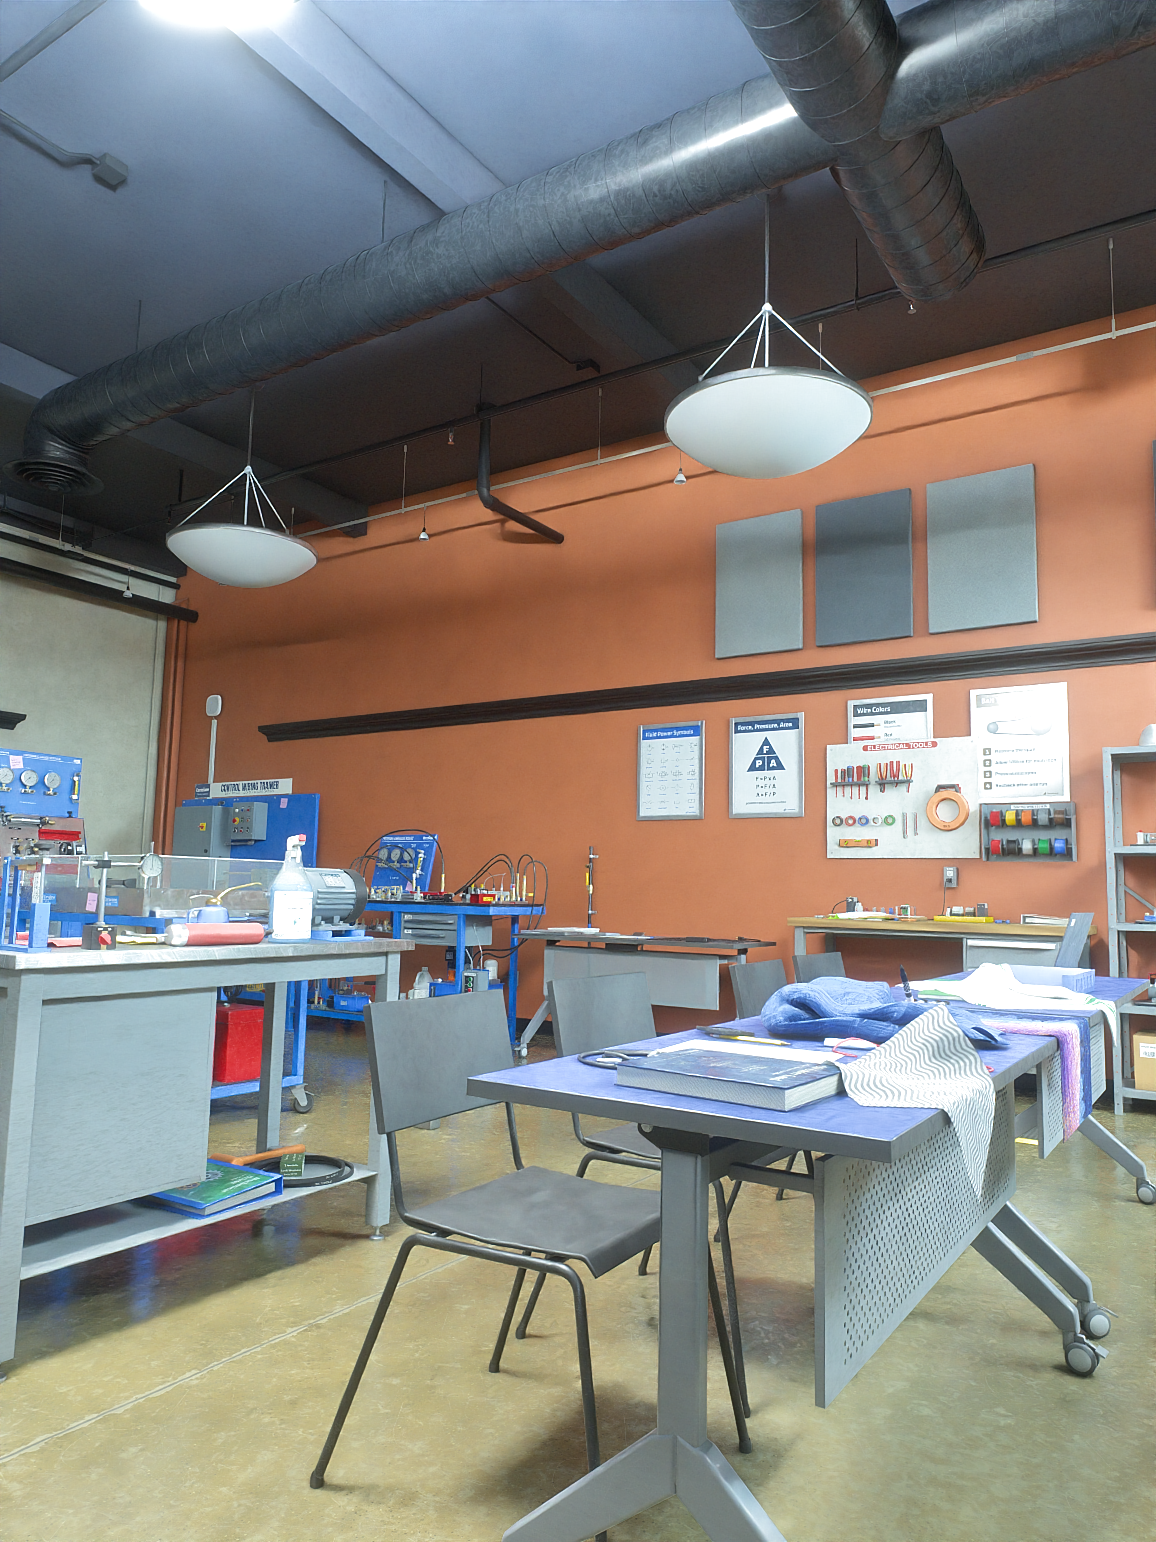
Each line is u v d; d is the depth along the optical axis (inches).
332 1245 115.75
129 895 170.82
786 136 140.05
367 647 345.39
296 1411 78.94
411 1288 103.78
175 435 290.24
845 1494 69.53
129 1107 94.49
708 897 267.30
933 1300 103.62
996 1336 95.36
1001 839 226.01
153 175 190.08
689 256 210.69
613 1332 94.41
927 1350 92.07
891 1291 60.41
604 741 289.85
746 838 263.20
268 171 188.35
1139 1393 84.83
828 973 156.52
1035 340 236.88
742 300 225.83
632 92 167.93
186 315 236.61
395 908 269.66
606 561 295.88
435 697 326.37
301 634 364.13
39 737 359.35
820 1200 52.23
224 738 381.40
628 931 279.24
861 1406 81.64
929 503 244.40
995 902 228.95
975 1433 77.88
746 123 141.39
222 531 245.09
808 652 259.27
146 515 365.69
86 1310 96.72
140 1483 69.02
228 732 380.50
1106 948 216.06
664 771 278.01
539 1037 285.12
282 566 257.53
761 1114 49.25
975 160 181.63
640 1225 69.39
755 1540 48.73
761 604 265.58
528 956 296.39
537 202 160.28
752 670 267.19
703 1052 60.50
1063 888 221.73
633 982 108.21
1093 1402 83.13
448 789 319.44
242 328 198.25
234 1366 86.11
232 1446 73.82
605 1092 53.85
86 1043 91.31
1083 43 122.29
